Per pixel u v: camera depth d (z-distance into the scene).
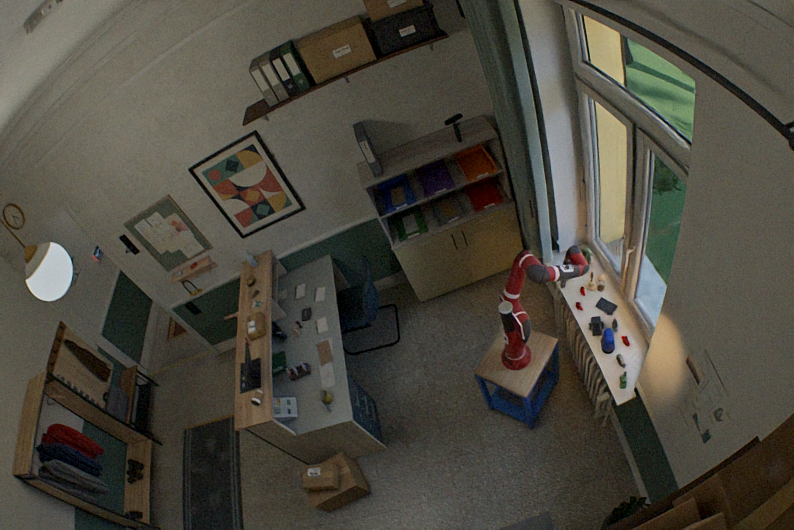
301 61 2.646
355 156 3.368
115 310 4.935
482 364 2.871
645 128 1.542
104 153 2.788
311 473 3.084
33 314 3.434
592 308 2.668
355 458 3.493
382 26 2.391
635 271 2.241
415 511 3.028
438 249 3.717
